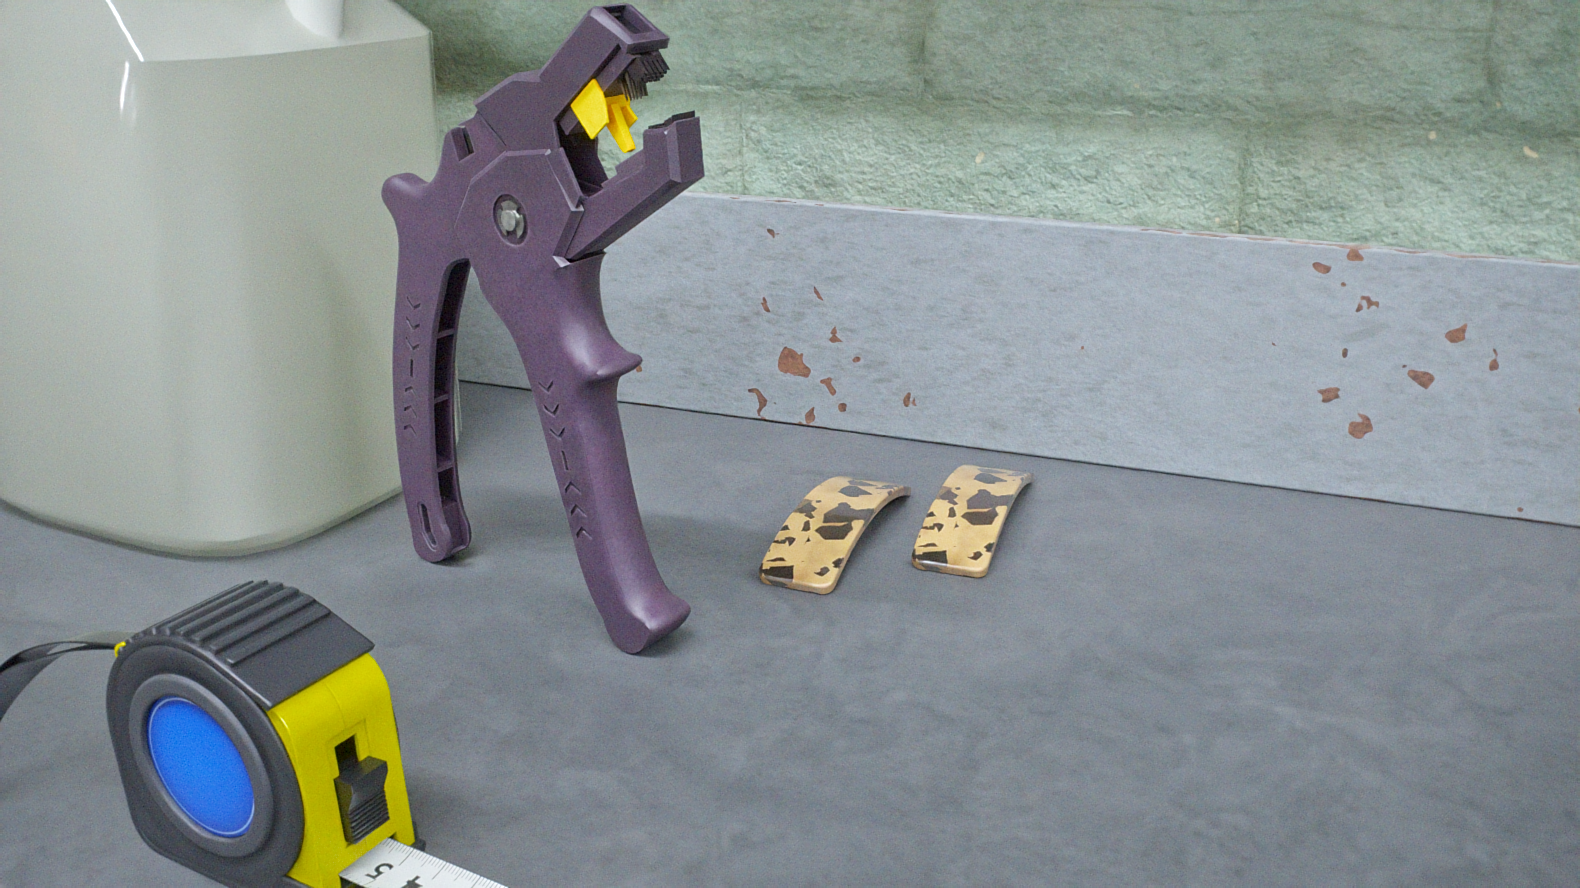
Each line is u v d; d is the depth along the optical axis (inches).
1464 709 16.07
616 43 14.24
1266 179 22.08
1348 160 21.62
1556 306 19.93
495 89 15.58
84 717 15.63
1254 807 14.28
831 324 23.78
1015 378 23.00
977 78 23.14
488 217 16.20
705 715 15.82
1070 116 22.97
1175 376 22.11
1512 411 20.60
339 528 20.44
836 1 23.46
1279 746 15.33
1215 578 19.18
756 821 13.99
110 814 13.97
